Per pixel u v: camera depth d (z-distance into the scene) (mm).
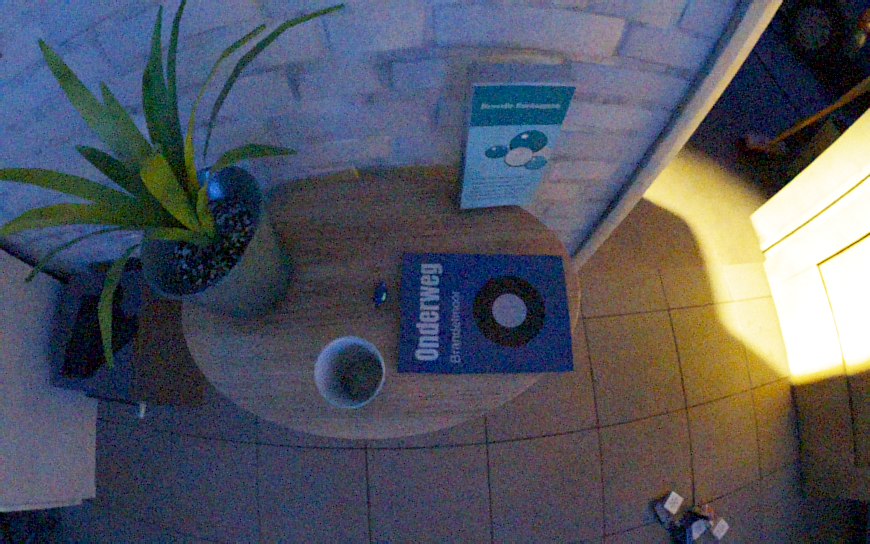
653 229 1031
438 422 382
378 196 495
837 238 621
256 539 719
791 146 1200
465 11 293
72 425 710
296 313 433
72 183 211
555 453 800
